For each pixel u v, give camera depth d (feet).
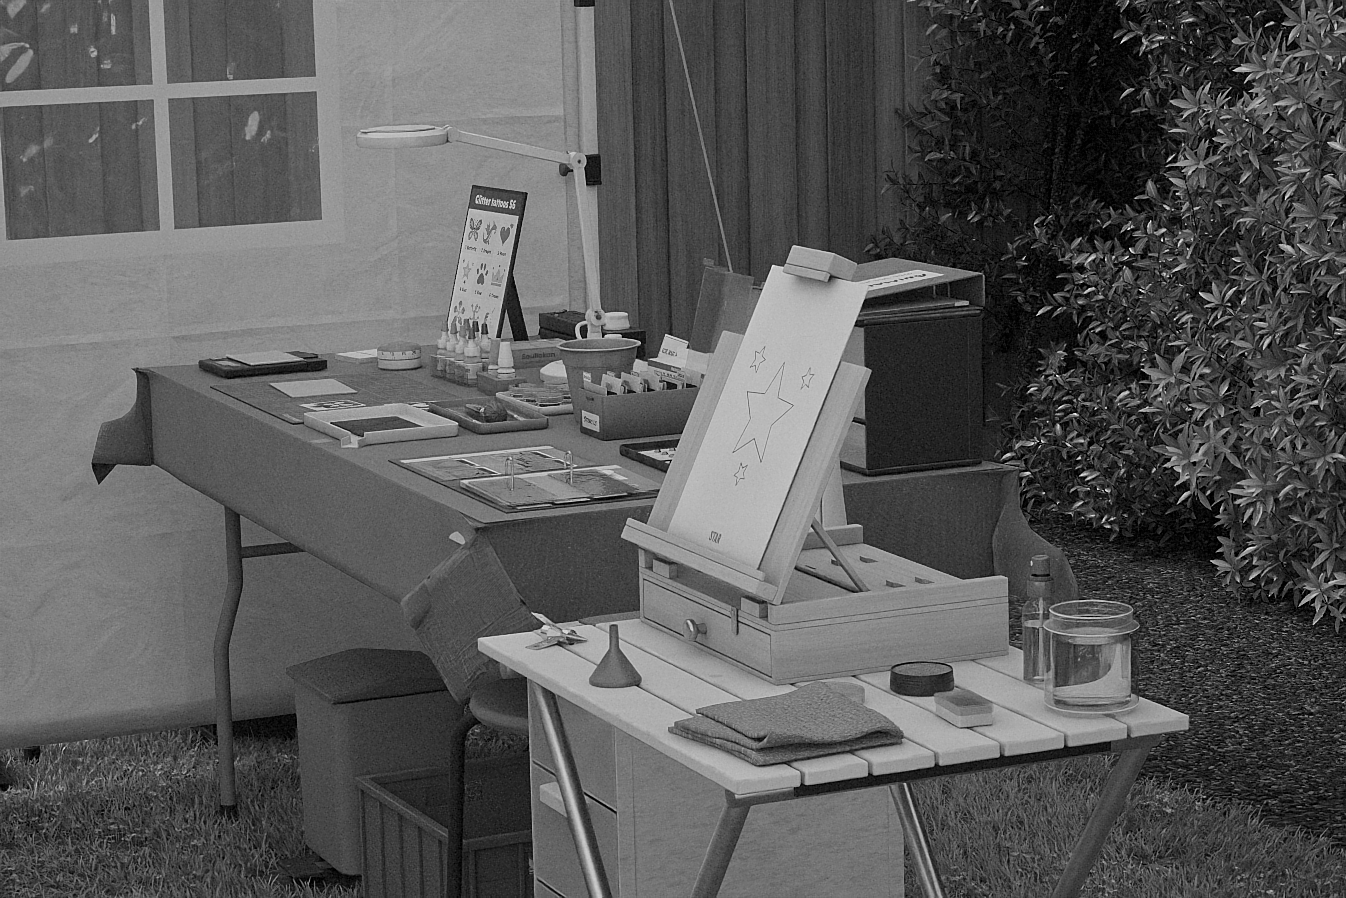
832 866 12.608
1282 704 19.564
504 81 18.672
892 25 26.170
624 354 15.100
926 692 10.012
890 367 13.639
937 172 25.945
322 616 18.695
